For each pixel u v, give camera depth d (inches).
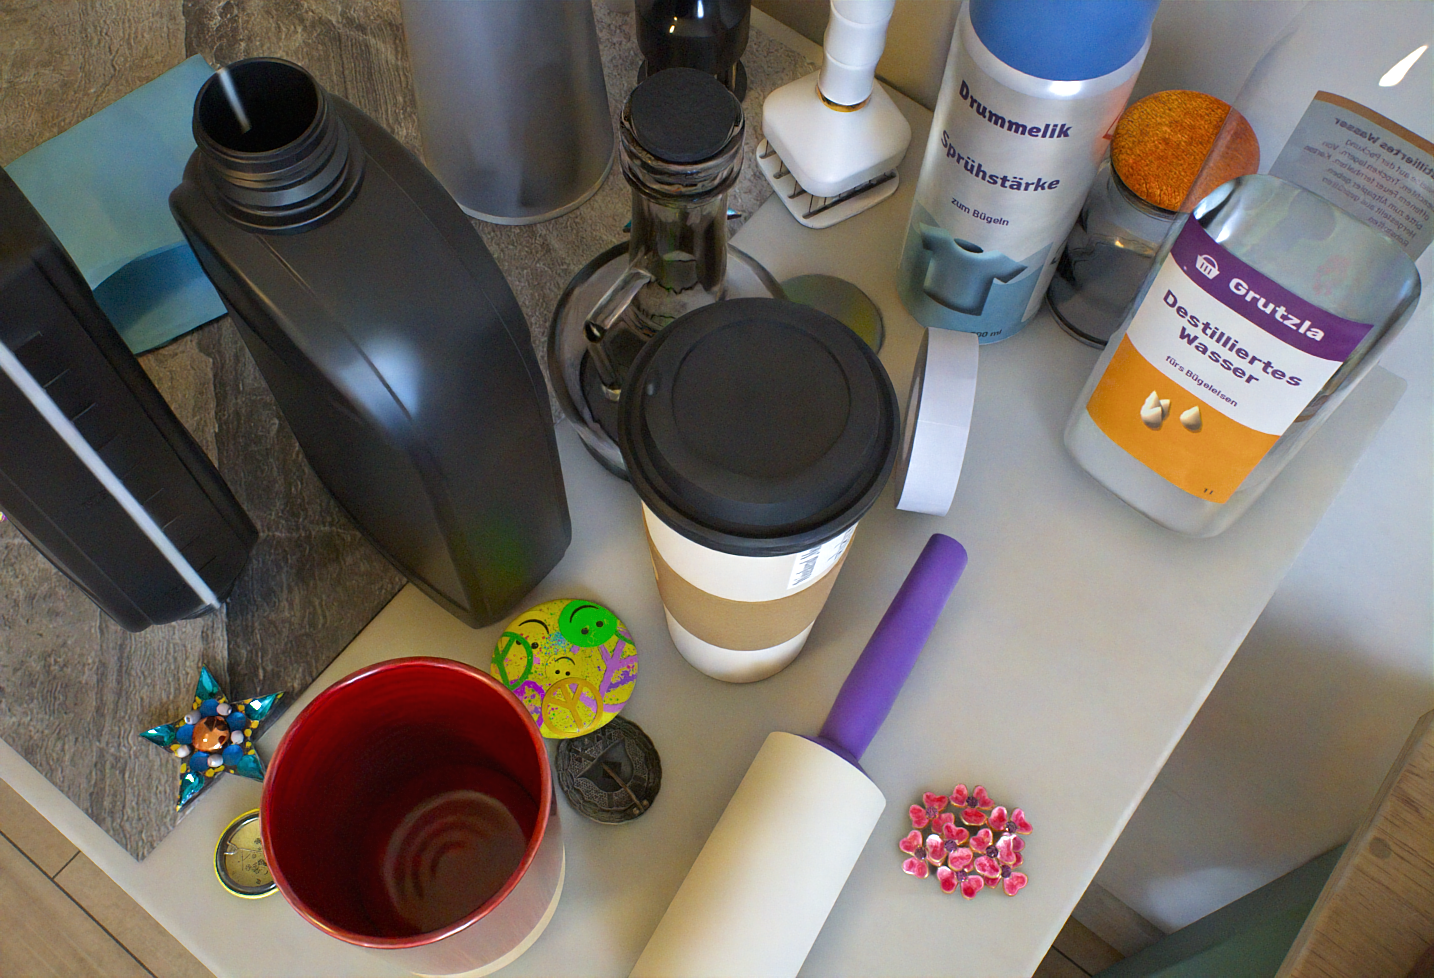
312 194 14.56
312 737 16.19
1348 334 16.17
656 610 21.04
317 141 14.26
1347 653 30.90
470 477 16.69
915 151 25.08
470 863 19.05
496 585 19.61
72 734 20.06
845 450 14.75
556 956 18.78
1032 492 21.99
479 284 15.56
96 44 25.89
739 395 15.17
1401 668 30.06
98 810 19.57
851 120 22.87
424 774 19.27
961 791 19.78
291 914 19.02
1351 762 34.17
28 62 25.67
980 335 22.82
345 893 17.66
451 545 17.80
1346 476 22.20
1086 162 19.26
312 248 14.76
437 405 15.48
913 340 23.27
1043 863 19.39
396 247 14.98
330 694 15.94
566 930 18.93
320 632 20.77
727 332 15.54
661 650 20.75
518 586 20.27
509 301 15.86
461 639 20.81
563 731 19.80
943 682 20.56
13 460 14.84
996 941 18.92
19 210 13.62
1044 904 19.14
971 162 19.43
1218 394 18.24
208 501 17.95
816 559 15.98
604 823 19.48
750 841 17.73
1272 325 16.71
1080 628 20.96
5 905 55.33
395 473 16.49
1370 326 15.98
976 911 19.09
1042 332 23.35
